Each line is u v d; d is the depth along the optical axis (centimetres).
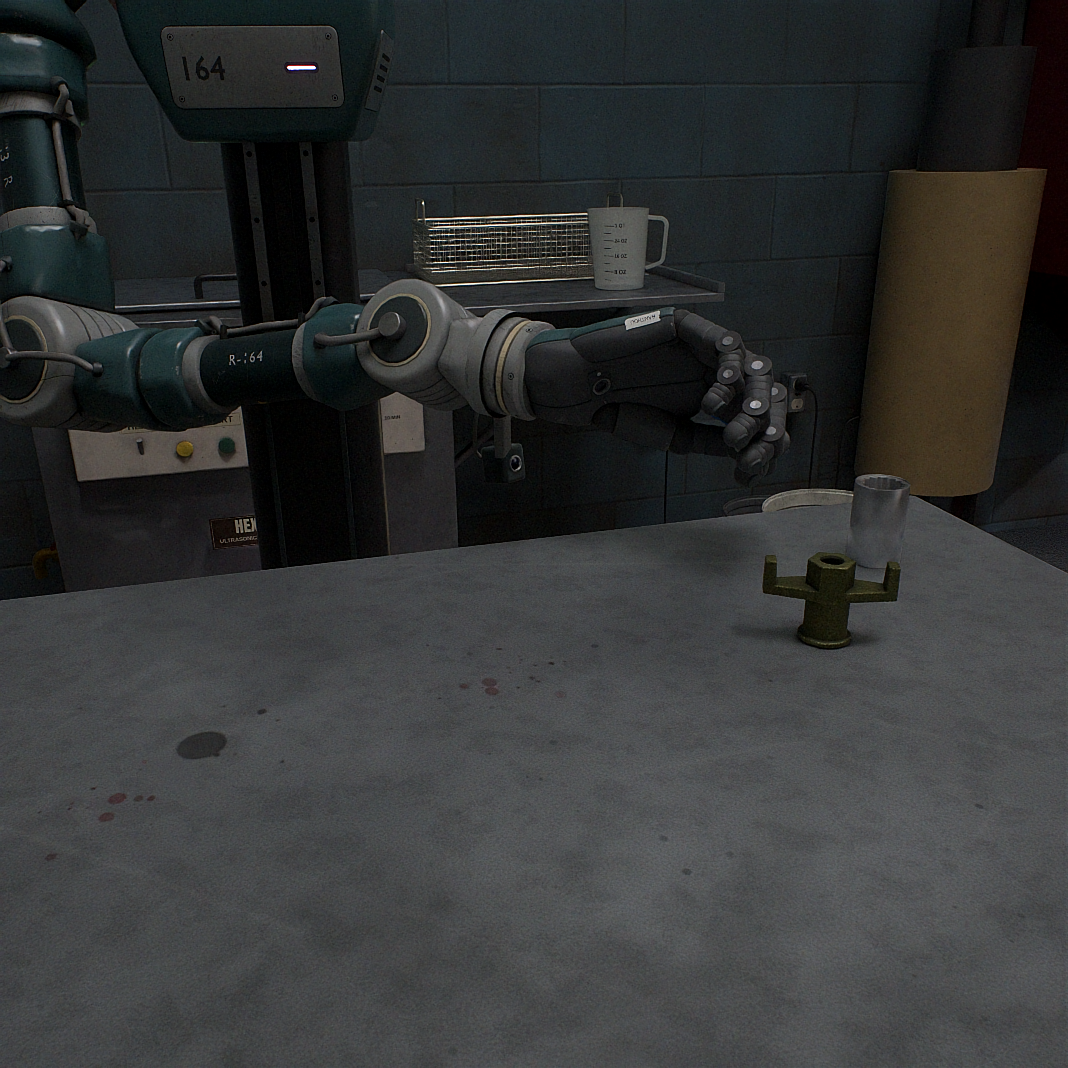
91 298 77.4
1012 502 302.0
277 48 77.1
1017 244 225.2
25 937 31.2
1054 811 36.3
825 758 39.5
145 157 207.8
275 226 97.5
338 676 46.1
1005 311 230.6
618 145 232.6
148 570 181.2
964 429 239.2
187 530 180.4
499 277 214.8
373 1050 27.1
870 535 56.2
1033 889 32.6
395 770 39.1
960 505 291.0
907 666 46.3
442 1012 28.3
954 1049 26.9
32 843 35.4
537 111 225.1
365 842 35.1
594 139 230.7
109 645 49.4
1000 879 33.0
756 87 236.4
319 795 37.7
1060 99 239.8
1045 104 244.3
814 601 47.6
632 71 227.6
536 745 40.6
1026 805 36.6
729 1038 27.3
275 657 47.9
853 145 248.0
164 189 210.8
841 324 265.0
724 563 57.8
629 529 63.1
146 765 39.7
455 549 60.4
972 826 35.5
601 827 35.7
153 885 33.3
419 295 60.4
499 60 219.2
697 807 36.7
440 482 190.1
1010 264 226.3
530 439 253.0
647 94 230.3
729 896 32.4
